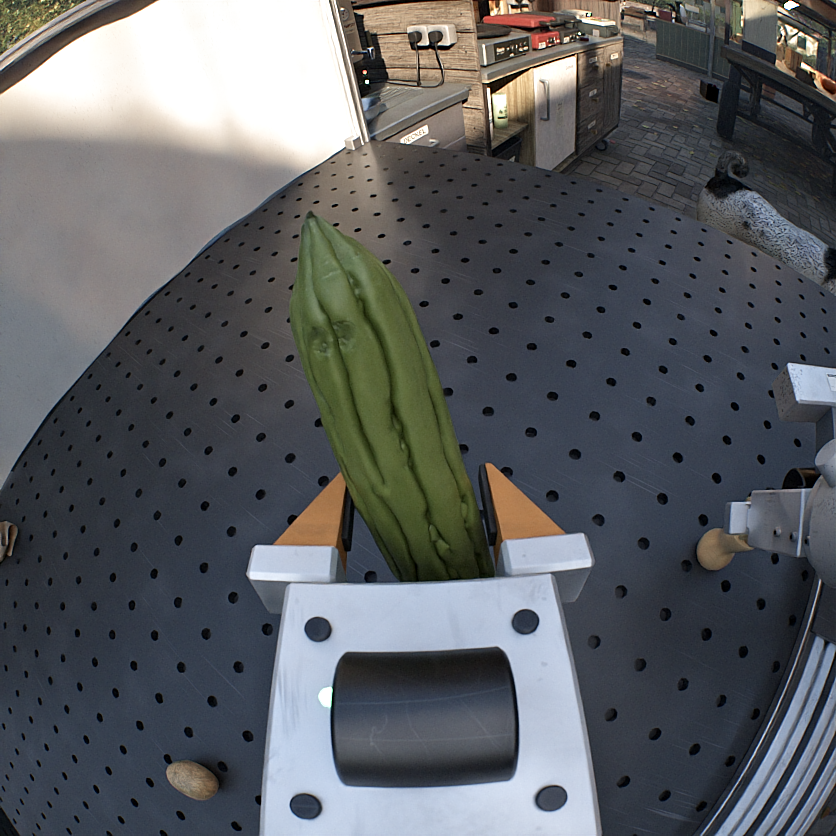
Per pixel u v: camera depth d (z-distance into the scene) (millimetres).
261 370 548
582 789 58
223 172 695
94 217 526
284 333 578
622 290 541
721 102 2311
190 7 407
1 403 491
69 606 399
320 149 852
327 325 96
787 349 455
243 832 255
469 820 55
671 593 340
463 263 603
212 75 546
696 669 296
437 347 526
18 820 173
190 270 717
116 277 620
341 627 90
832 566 133
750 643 293
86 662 358
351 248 96
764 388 432
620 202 657
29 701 318
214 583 405
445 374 503
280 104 705
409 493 118
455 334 533
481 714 63
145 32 384
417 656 77
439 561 137
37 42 212
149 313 671
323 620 90
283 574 110
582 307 532
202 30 463
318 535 125
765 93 3768
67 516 471
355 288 96
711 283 533
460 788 61
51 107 338
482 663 73
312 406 505
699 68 4274
